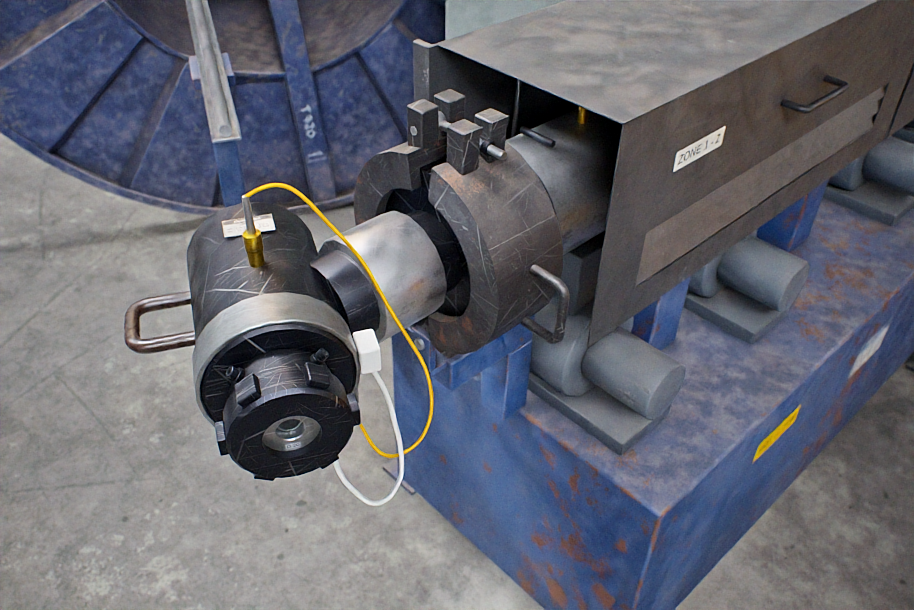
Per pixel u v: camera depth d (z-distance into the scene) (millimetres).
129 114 2724
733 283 1577
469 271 1009
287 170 3039
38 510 1998
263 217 992
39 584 1840
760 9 1278
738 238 1397
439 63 1164
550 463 1433
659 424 1415
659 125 1015
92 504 2015
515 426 1467
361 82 2918
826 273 1777
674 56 1118
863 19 1320
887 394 2374
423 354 1184
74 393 2315
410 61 2851
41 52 2454
